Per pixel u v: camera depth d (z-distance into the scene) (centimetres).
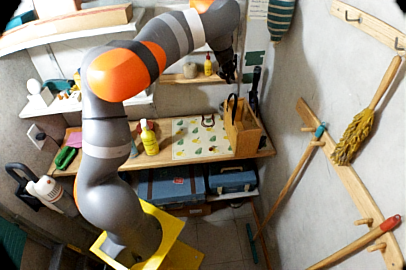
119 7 70.1
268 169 129.2
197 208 161.8
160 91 121.4
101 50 44.4
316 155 75.3
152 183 142.0
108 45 46.4
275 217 123.8
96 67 42.1
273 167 120.4
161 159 109.4
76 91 92.4
